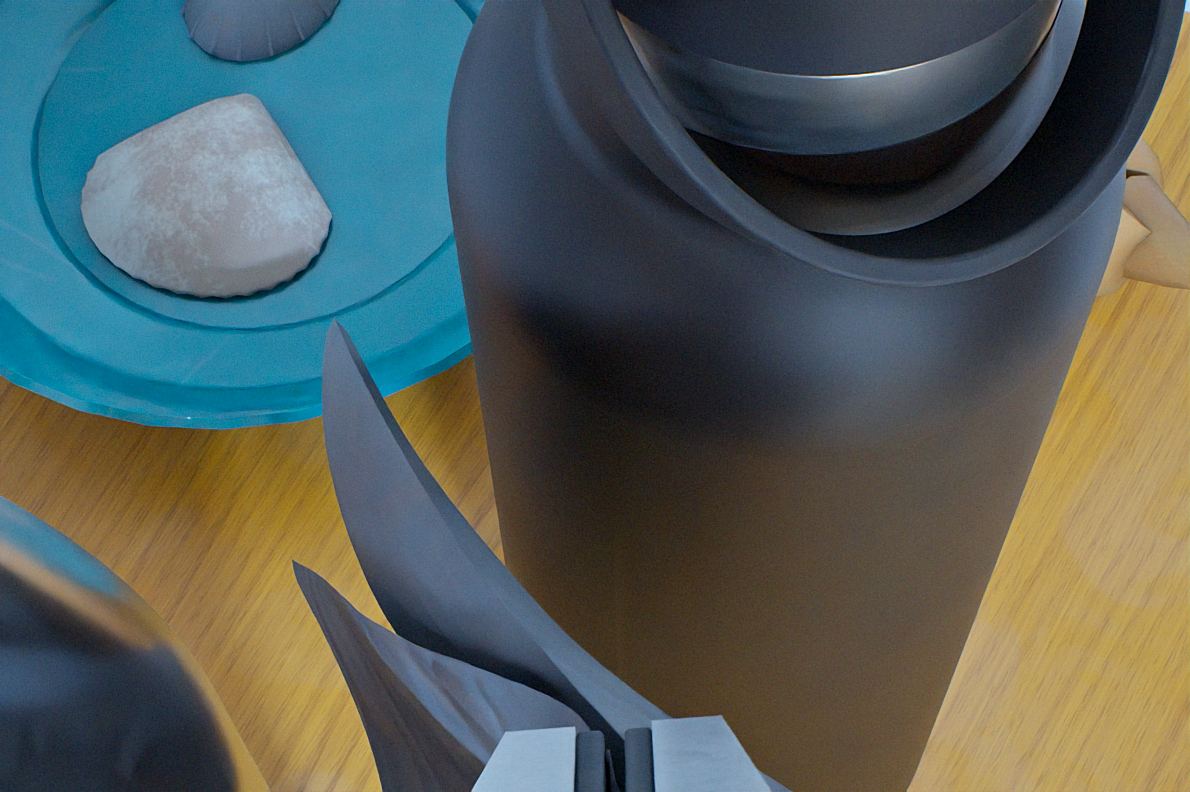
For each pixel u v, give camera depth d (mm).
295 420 410
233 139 443
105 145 461
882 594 260
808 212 198
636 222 207
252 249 441
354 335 435
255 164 442
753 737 304
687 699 293
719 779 143
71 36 470
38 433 445
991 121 194
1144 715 407
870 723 310
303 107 460
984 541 267
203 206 440
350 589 428
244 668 424
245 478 438
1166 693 408
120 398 417
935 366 210
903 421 215
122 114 463
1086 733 407
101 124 463
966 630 310
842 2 168
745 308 206
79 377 424
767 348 208
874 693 296
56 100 466
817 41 173
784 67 176
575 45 180
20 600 217
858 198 196
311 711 420
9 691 214
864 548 244
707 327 208
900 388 211
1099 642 413
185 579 432
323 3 465
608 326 213
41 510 439
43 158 461
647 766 148
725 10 172
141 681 243
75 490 440
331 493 435
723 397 213
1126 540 419
